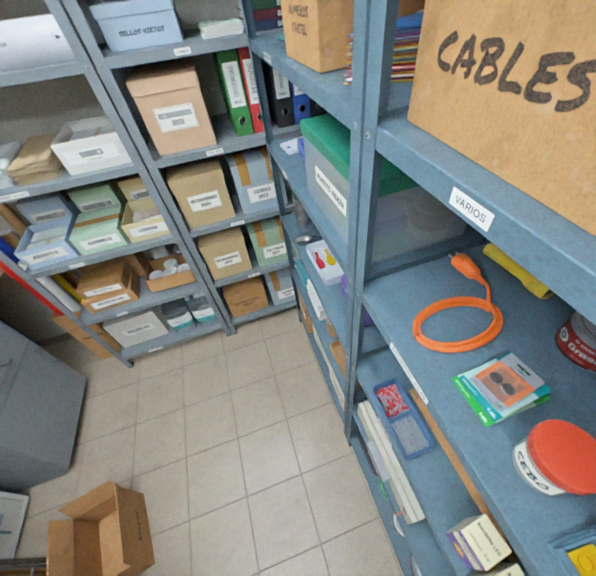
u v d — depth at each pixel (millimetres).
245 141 1291
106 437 1780
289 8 630
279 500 1498
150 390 1961
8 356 1457
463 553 600
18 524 1486
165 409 1866
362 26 352
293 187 1014
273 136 1314
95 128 1323
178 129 1208
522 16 222
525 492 395
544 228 227
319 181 808
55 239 1444
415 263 714
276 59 748
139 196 1588
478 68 269
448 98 314
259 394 1880
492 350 535
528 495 392
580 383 483
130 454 1704
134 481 1610
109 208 1540
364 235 536
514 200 254
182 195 1400
